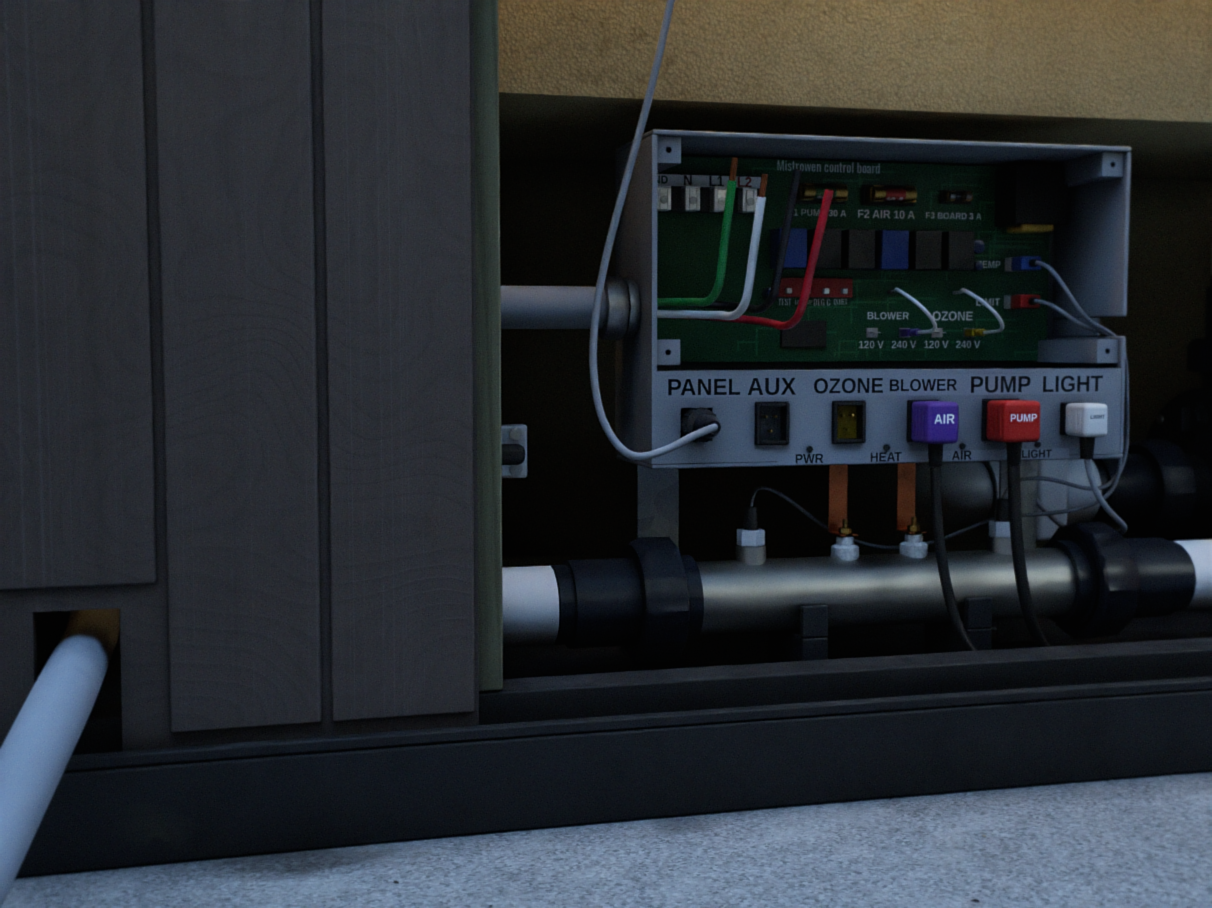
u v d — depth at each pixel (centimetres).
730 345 115.7
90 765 83.9
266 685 87.2
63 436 83.3
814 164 116.5
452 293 88.5
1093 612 115.7
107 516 84.2
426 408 88.6
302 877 83.3
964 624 112.5
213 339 85.0
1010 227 120.0
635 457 97.4
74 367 83.2
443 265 88.3
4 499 82.7
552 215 144.6
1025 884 82.2
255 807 86.5
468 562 89.9
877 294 118.7
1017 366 123.6
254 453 86.1
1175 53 118.7
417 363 88.2
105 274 83.3
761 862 85.5
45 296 82.5
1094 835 90.5
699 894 80.5
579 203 144.7
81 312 83.1
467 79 87.9
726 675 97.7
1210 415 140.6
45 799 69.0
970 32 113.7
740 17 108.7
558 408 147.7
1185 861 86.0
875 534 158.3
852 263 115.6
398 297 87.7
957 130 124.2
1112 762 101.8
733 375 106.3
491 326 91.2
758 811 94.9
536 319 105.8
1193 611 140.3
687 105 111.0
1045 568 114.9
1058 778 100.8
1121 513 137.5
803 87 111.1
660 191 111.0
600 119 117.6
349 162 86.4
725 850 87.5
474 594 90.6
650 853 87.0
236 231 85.0
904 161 118.8
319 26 85.8
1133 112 118.8
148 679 85.8
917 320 119.8
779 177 115.8
